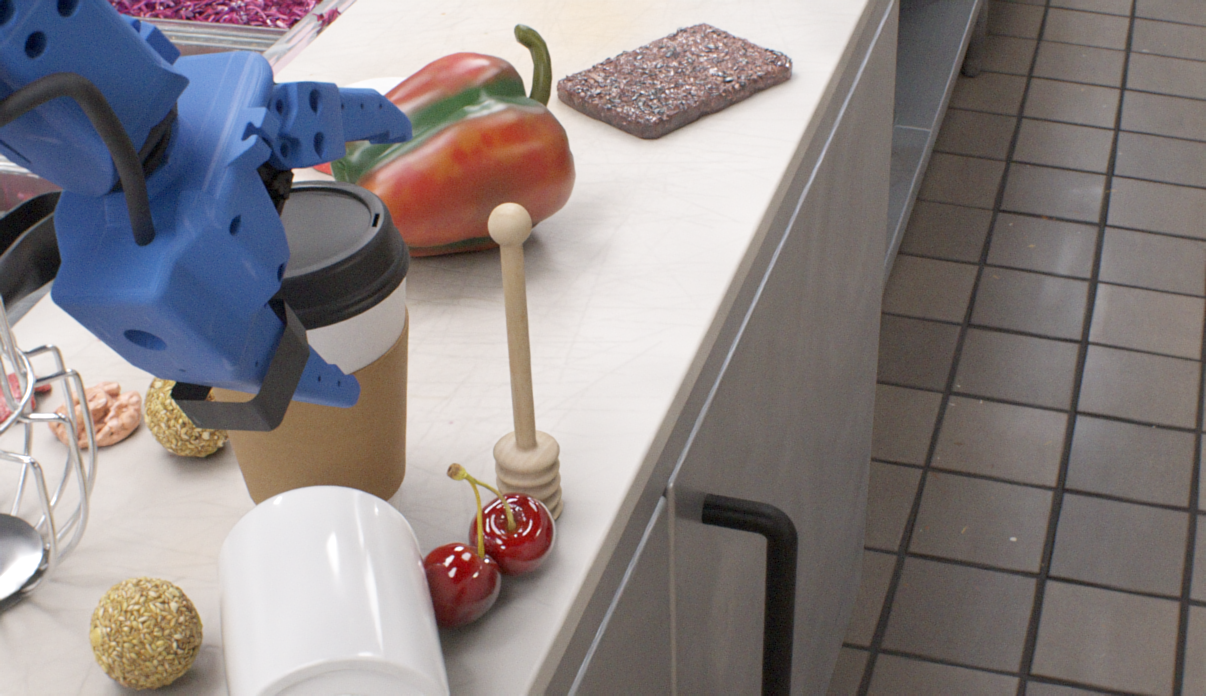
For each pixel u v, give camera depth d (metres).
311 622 0.431
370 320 0.486
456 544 0.501
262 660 0.428
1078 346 2.234
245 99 0.373
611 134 0.762
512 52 0.836
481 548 0.505
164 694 0.490
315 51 0.847
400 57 0.836
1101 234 2.465
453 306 0.652
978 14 2.816
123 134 0.325
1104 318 2.286
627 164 0.738
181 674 0.487
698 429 0.842
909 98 2.279
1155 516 1.950
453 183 0.631
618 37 0.846
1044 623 1.816
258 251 0.375
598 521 0.548
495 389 0.608
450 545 0.501
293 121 0.384
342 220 0.496
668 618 0.842
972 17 2.504
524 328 0.511
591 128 0.767
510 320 0.509
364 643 0.427
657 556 0.798
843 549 1.449
